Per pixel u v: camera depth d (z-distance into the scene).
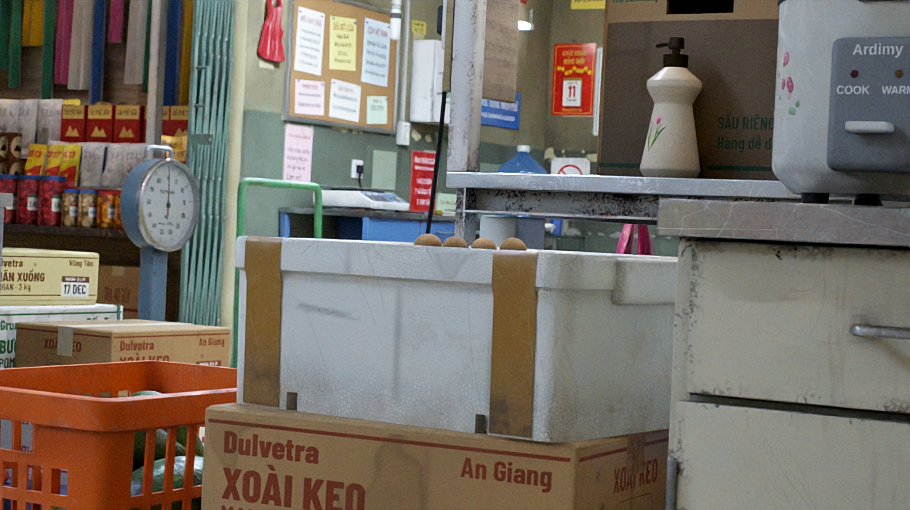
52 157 8.971
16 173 9.093
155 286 4.805
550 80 9.923
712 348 1.438
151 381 2.273
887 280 1.365
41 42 10.075
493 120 9.408
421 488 1.652
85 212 8.393
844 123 1.405
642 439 1.727
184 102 9.507
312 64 7.967
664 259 1.706
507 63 2.335
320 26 8.005
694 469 1.445
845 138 1.404
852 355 1.378
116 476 1.795
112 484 1.791
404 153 8.686
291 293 1.751
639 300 1.660
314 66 7.980
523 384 1.600
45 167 8.985
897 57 1.383
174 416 1.853
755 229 1.399
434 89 8.637
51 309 4.223
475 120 2.212
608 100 2.260
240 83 7.584
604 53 2.266
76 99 10.060
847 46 1.404
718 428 1.434
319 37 8.003
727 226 1.412
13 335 4.114
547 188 2.140
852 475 1.377
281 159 7.826
